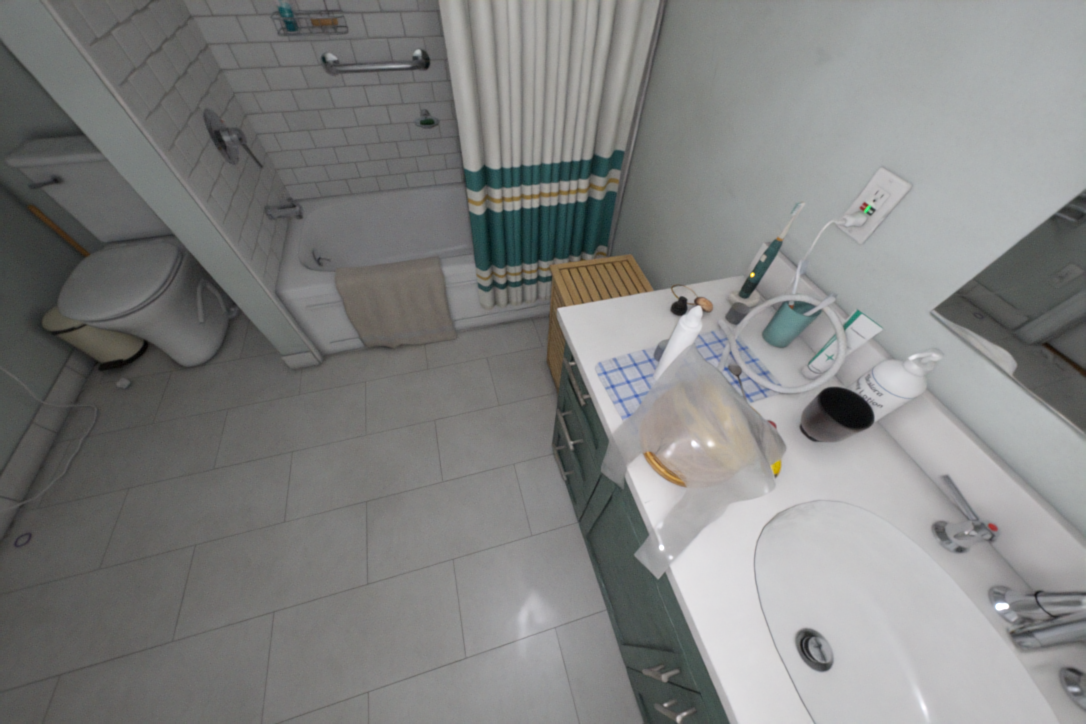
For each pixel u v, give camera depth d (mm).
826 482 644
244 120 1558
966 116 531
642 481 635
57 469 1478
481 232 1442
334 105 1644
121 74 941
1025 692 497
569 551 1358
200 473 1486
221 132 1319
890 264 661
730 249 1024
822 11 681
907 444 677
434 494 1465
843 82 672
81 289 1422
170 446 1549
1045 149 470
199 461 1515
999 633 521
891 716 597
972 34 509
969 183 542
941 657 588
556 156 1292
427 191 1990
